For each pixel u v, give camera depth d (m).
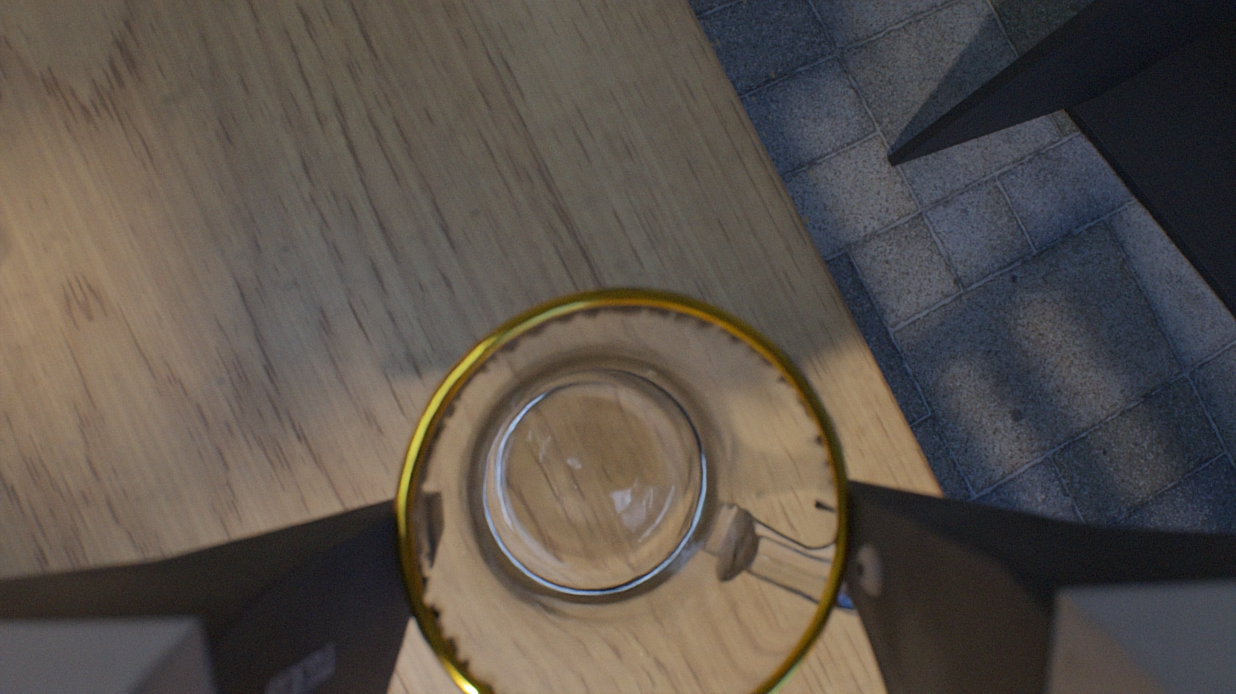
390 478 0.173
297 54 0.181
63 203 0.171
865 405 0.188
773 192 0.191
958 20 1.042
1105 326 1.020
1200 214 1.023
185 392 0.170
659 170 0.188
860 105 1.012
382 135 0.181
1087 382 1.009
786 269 0.189
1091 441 1.001
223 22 0.180
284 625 0.062
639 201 0.187
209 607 0.056
